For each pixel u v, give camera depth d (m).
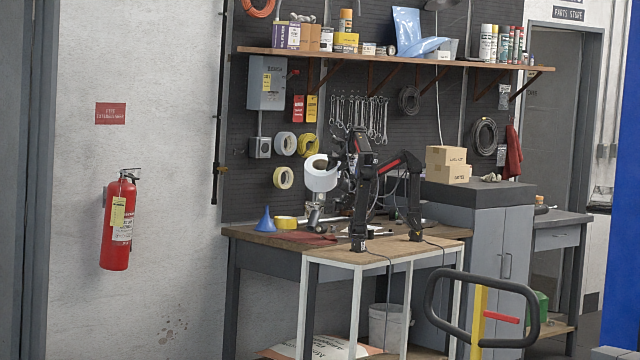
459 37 7.196
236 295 5.937
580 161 8.620
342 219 6.388
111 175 5.408
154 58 5.506
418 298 6.718
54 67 5.093
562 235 7.139
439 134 7.170
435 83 7.077
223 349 5.973
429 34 6.974
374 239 5.670
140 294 5.624
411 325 6.462
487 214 6.525
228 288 5.931
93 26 5.231
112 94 5.354
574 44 8.568
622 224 5.478
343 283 6.718
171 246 5.729
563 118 8.652
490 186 6.603
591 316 8.741
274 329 6.343
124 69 5.386
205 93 5.767
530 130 8.844
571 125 8.610
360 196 5.219
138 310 5.627
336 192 6.538
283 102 5.995
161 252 5.687
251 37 5.914
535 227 6.906
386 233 5.982
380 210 6.881
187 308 5.858
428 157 6.667
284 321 6.393
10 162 5.222
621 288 5.494
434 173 6.638
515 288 3.248
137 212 5.547
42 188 5.161
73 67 5.180
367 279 6.873
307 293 5.567
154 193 5.609
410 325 6.463
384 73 6.714
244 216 6.036
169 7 5.534
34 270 5.226
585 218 7.323
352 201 5.653
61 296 5.287
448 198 6.548
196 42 5.683
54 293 5.257
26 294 5.274
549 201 8.754
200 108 5.755
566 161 8.649
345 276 5.747
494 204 6.560
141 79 5.466
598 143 8.653
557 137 8.692
